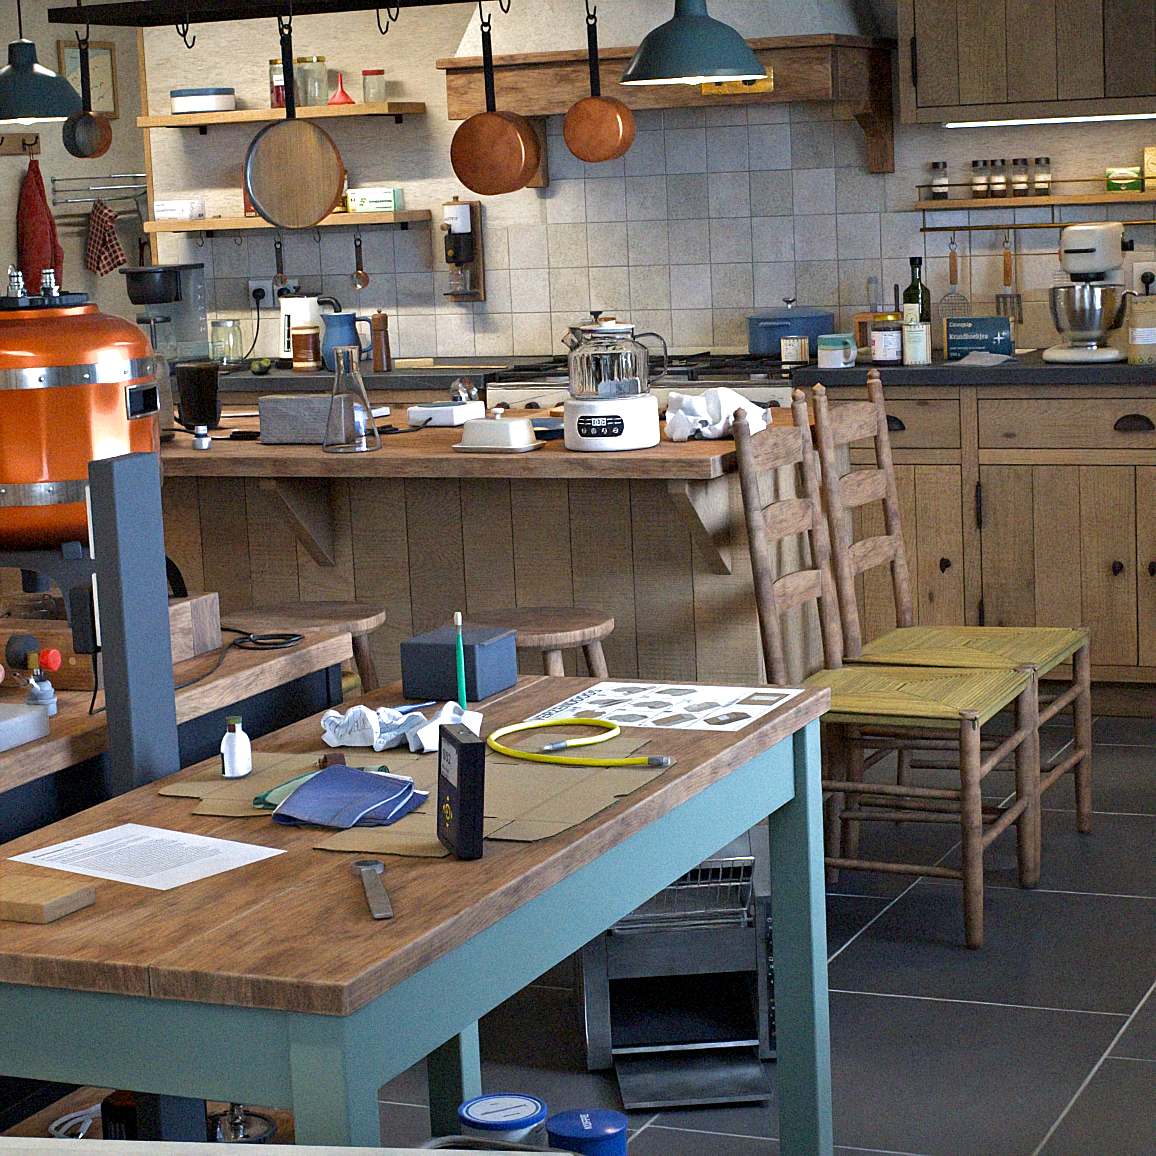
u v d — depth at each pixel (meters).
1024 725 5.289
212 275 8.427
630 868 2.895
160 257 8.506
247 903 2.519
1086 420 6.786
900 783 5.879
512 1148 3.270
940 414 6.939
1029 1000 4.655
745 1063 4.360
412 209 8.120
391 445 5.500
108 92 12.297
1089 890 5.321
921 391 6.950
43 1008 2.423
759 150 7.634
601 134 5.700
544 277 7.967
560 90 7.280
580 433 5.191
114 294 12.400
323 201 5.541
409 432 5.757
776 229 7.651
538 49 7.312
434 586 5.618
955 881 5.434
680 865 3.029
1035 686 5.321
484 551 5.557
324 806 2.816
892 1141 4.022
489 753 3.104
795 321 7.379
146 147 8.459
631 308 7.869
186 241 8.446
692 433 5.332
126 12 5.685
